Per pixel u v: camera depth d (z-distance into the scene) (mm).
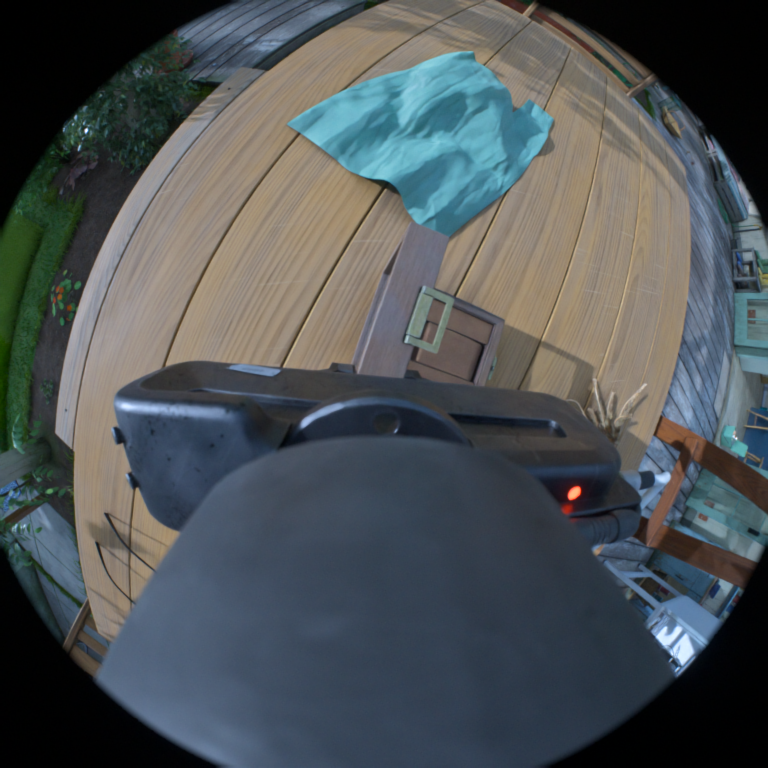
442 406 107
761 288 1223
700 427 1636
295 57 216
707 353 1528
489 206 297
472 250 301
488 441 84
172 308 257
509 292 316
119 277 235
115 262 457
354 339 295
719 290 1523
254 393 99
